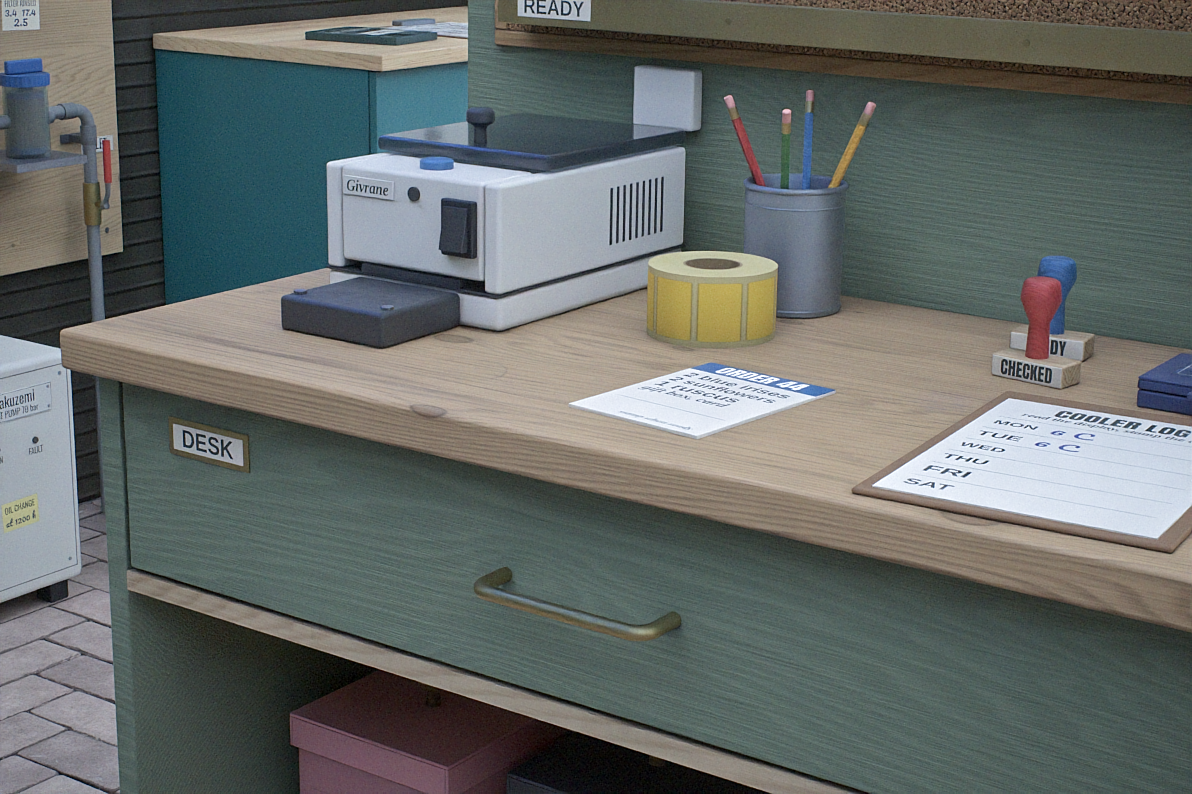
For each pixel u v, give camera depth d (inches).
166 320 59.00
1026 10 58.11
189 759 63.60
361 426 51.56
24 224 148.73
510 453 48.85
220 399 54.40
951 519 42.59
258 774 66.43
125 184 157.28
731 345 56.75
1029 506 42.89
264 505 55.99
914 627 44.65
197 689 63.38
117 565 60.23
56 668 127.78
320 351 55.71
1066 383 53.02
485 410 50.19
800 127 63.46
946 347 57.24
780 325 59.56
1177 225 57.08
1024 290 53.18
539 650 51.20
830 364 55.17
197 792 64.15
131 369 56.25
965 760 44.60
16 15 145.04
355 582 54.54
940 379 53.79
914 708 45.08
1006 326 59.87
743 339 56.83
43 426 134.13
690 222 66.60
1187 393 50.56
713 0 62.41
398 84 146.89
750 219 60.48
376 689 67.02
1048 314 53.10
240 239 156.09
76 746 116.77
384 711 65.34
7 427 131.65
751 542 46.72
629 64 66.70
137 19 155.55
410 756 62.33
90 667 127.95
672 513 47.87
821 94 62.79
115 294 158.29
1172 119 56.54
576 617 48.28
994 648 43.59
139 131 157.57
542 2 65.98
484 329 58.51
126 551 59.92
